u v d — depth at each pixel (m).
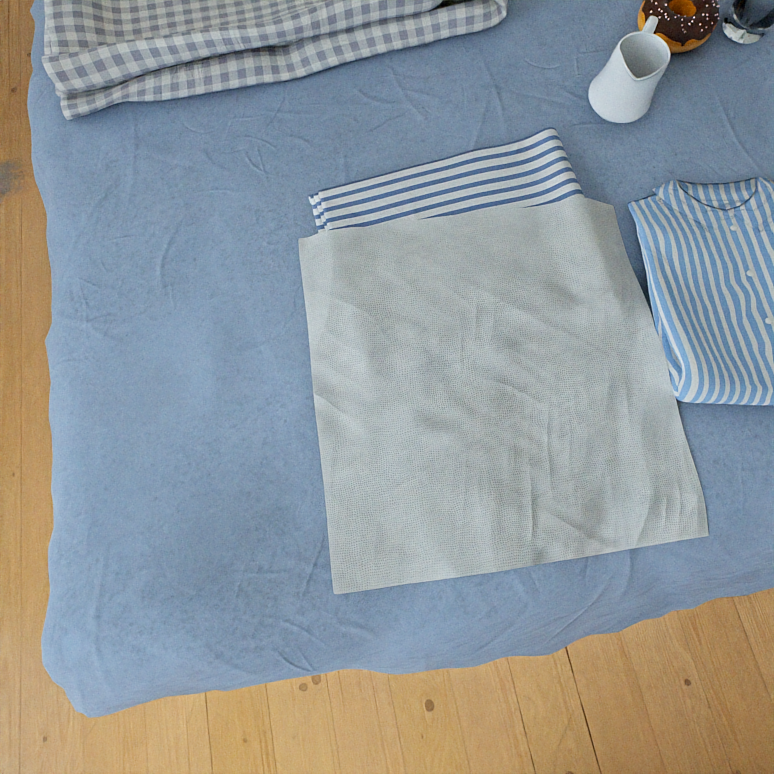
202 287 0.639
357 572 0.529
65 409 0.620
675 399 0.583
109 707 0.538
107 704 0.529
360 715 0.993
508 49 0.734
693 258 0.616
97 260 0.672
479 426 0.573
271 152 0.691
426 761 0.970
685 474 0.565
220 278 0.638
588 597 0.573
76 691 0.534
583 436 0.579
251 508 0.553
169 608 0.503
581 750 0.971
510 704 0.995
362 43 0.706
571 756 0.969
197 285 0.641
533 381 0.591
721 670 1.006
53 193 0.711
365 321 0.589
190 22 0.714
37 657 1.031
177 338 0.626
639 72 0.675
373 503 0.554
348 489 0.560
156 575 0.512
